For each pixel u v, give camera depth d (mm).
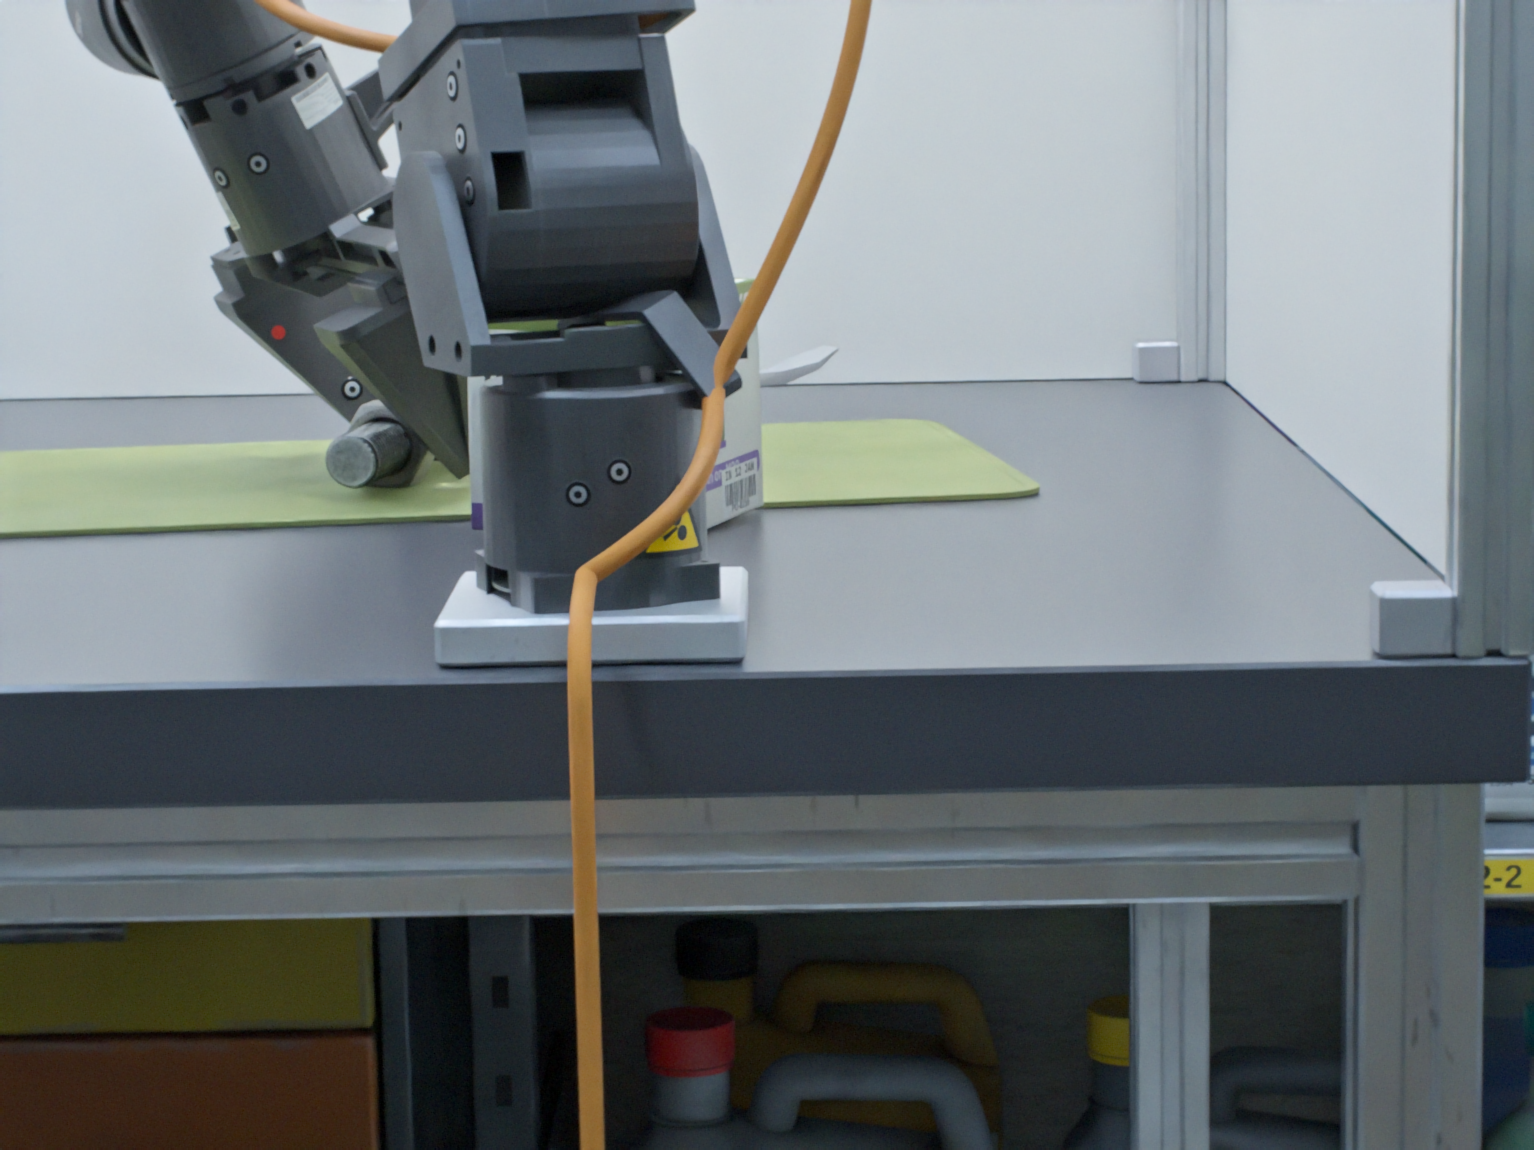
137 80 1587
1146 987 1610
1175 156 1592
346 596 1067
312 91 1252
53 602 1067
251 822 954
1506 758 940
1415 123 1097
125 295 1603
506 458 959
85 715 939
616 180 963
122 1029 1741
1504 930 2024
